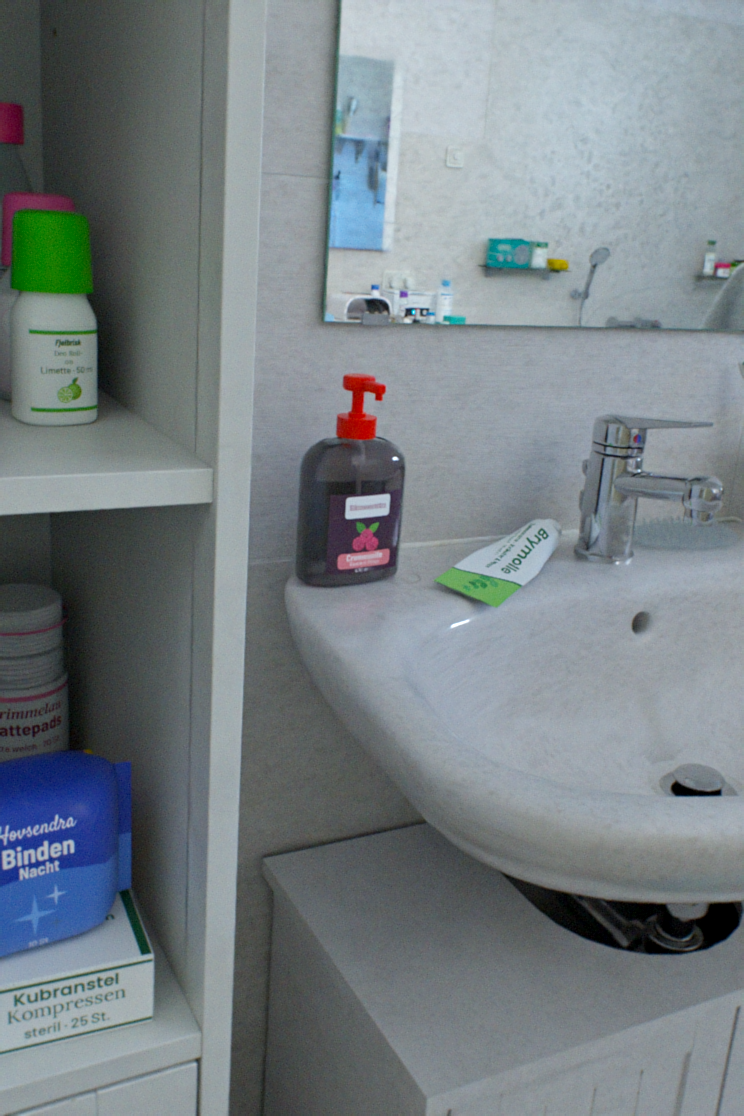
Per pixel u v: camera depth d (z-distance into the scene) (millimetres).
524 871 601
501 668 855
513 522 1005
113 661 650
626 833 561
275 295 837
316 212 833
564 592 891
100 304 612
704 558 985
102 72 570
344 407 892
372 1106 833
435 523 966
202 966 530
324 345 868
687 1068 875
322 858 982
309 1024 937
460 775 602
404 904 925
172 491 453
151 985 537
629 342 1005
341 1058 880
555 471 1010
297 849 1003
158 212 501
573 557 961
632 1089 855
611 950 885
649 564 956
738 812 583
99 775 532
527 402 973
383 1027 783
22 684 680
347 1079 872
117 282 575
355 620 778
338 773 999
